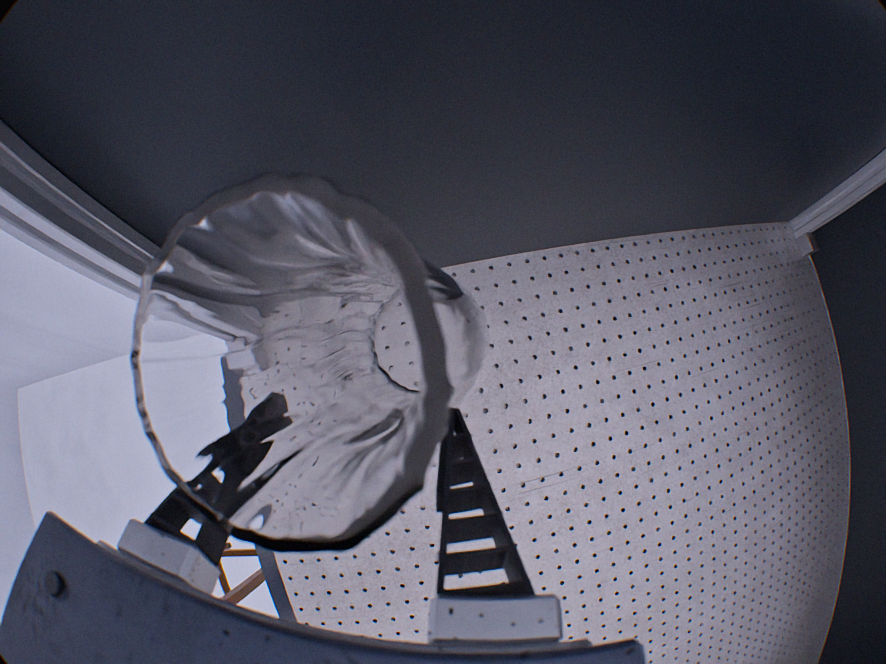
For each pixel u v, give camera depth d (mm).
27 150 95
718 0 117
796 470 440
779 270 516
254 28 123
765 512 428
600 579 417
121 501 1154
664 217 462
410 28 152
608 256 509
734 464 447
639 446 455
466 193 335
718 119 246
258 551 421
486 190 336
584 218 432
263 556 420
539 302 493
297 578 413
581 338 484
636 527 432
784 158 306
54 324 787
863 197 329
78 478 1155
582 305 493
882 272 329
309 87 176
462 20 152
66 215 146
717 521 429
